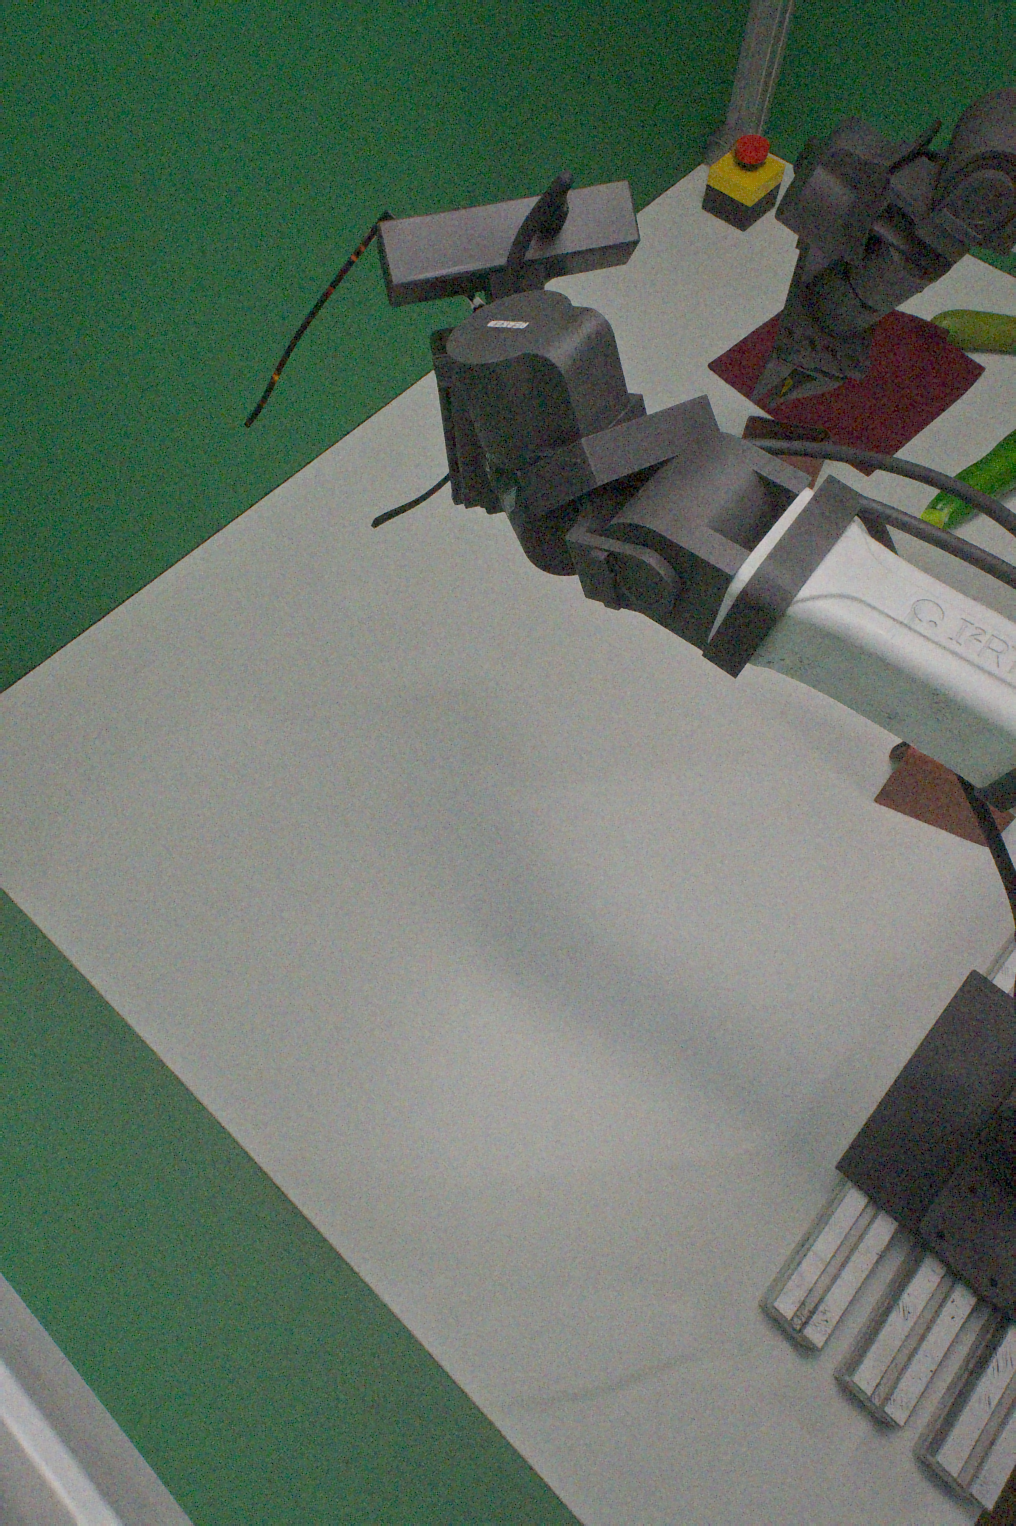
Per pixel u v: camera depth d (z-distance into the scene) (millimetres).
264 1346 347
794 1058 792
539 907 846
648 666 958
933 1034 756
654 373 1137
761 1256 728
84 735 916
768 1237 734
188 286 815
